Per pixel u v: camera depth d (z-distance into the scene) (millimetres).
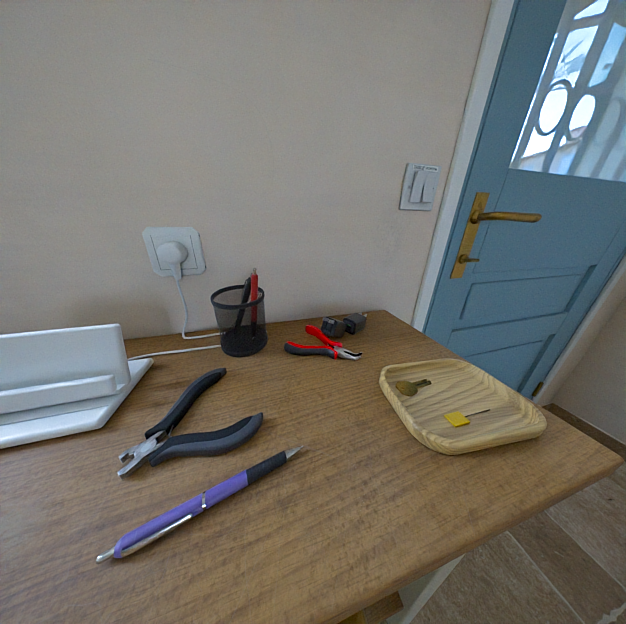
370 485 146
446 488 144
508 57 340
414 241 433
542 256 569
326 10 259
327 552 116
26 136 233
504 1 298
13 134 230
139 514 131
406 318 519
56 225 270
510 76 353
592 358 902
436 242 436
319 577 107
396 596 423
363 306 465
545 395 992
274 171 313
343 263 408
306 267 390
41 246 274
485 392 224
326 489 144
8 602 100
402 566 111
